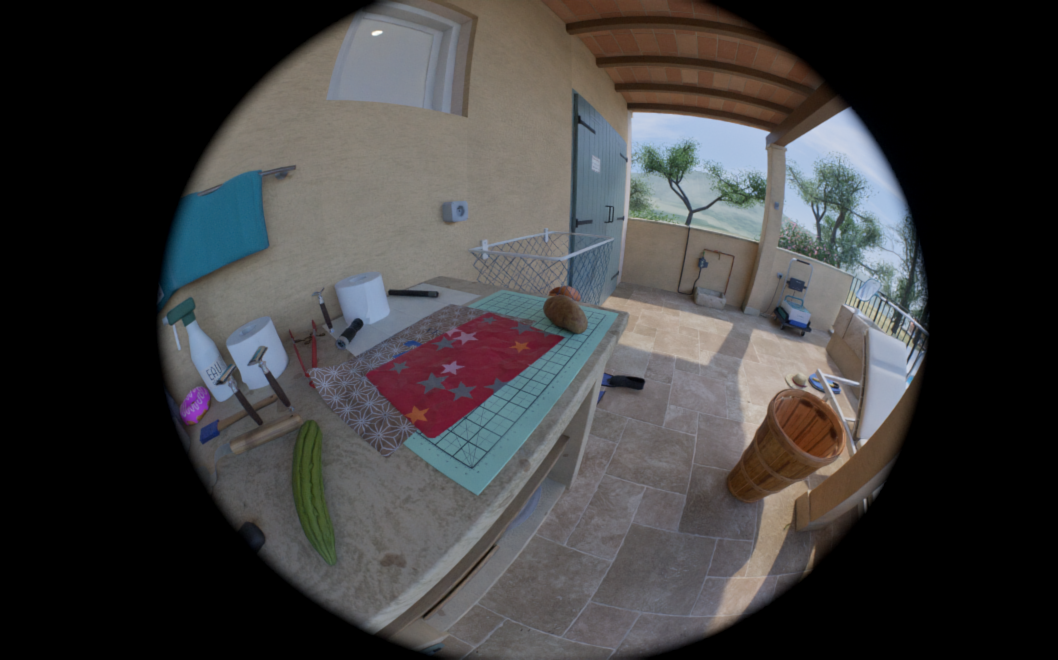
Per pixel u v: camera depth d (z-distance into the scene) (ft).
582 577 1.722
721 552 1.620
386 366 1.119
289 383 0.904
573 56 3.139
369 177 1.548
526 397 0.999
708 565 1.498
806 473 1.418
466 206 2.468
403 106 1.439
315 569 0.194
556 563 1.938
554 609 1.282
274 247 1.056
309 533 0.268
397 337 1.396
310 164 1.051
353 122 1.157
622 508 2.662
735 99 3.871
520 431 0.836
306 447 0.519
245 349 0.719
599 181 5.901
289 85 0.460
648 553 1.933
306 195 1.142
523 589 1.566
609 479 3.146
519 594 1.491
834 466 1.984
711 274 9.512
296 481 0.383
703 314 8.532
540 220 4.134
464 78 1.831
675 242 9.749
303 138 0.881
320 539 0.275
